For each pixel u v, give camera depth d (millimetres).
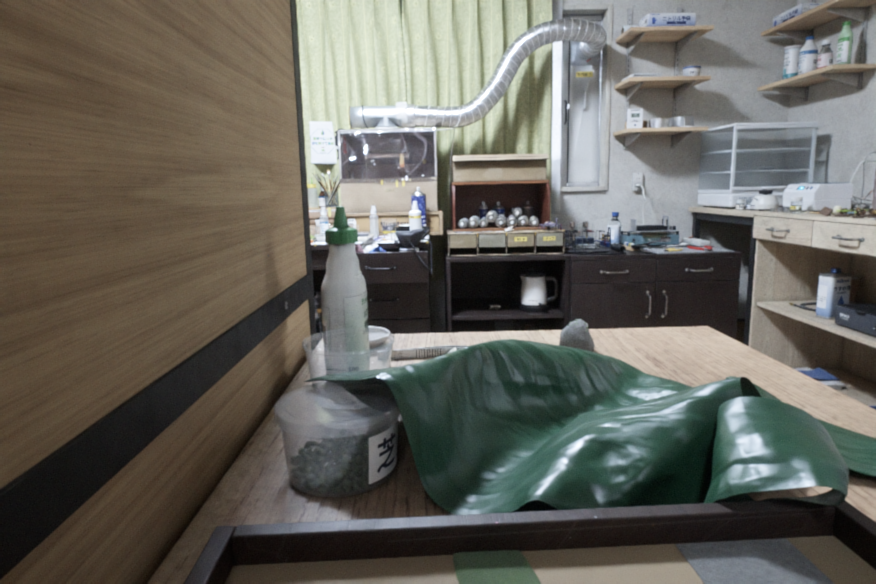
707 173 2911
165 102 289
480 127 2902
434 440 306
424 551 216
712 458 270
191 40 323
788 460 220
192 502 309
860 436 358
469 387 355
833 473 211
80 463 208
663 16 2701
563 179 3136
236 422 381
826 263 2466
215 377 338
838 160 2647
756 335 2518
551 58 2849
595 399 419
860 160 2512
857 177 2532
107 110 236
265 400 447
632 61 2953
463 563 210
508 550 217
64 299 206
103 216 232
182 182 306
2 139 178
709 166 2888
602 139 3052
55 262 201
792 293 2487
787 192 2394
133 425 245
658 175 3053
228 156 378
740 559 209
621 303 2535
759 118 3008
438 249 3036
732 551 214
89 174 223
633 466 259
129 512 246
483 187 2896
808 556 211
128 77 254
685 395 294
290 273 536
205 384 323
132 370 251
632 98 2984
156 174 278
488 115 2940
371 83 2915
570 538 218
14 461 180
